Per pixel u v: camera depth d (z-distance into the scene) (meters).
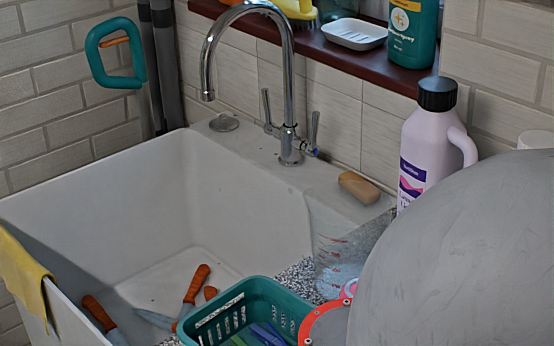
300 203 1.432
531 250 0.314
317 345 0.719
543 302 0.311
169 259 1.754
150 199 1.664
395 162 1.379
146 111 1.745
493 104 1.160
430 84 1.078
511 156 0.353
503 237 0.319
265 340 1.007
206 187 1.688
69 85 1.791
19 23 1.653
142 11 1.783
